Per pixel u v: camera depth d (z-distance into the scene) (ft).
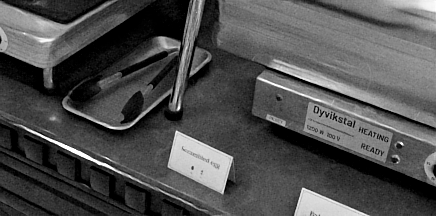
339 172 3.415
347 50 3.185
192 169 3.277
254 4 3.311
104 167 3.381
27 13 3.578
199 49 4.105
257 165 3.406
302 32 3.255
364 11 2.979
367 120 3.209
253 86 3.943
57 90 3.721
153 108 3.703
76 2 3.669
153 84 3.741
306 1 3.088
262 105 3.461
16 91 3.723
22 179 3.959
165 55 4.035
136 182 3.318
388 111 3.267
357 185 3.350
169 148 3.454
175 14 4.522
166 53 4.040
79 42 3.615
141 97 3.584
